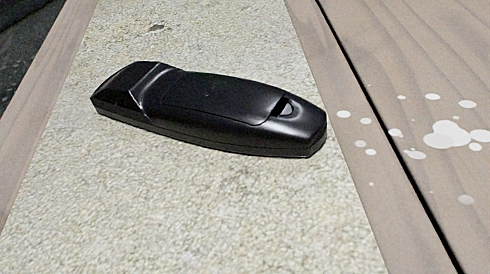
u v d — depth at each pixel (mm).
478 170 225
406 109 270
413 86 286
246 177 251
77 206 259
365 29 351
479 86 273
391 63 309
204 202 242
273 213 227
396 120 264
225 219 230
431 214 213
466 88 274
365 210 220
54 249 237
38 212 261
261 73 329
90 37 437
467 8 346
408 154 241
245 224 225
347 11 379
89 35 441
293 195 234
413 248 199
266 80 321
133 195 257
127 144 295
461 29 325
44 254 236
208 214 235
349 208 221
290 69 326
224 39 381
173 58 372
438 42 318
